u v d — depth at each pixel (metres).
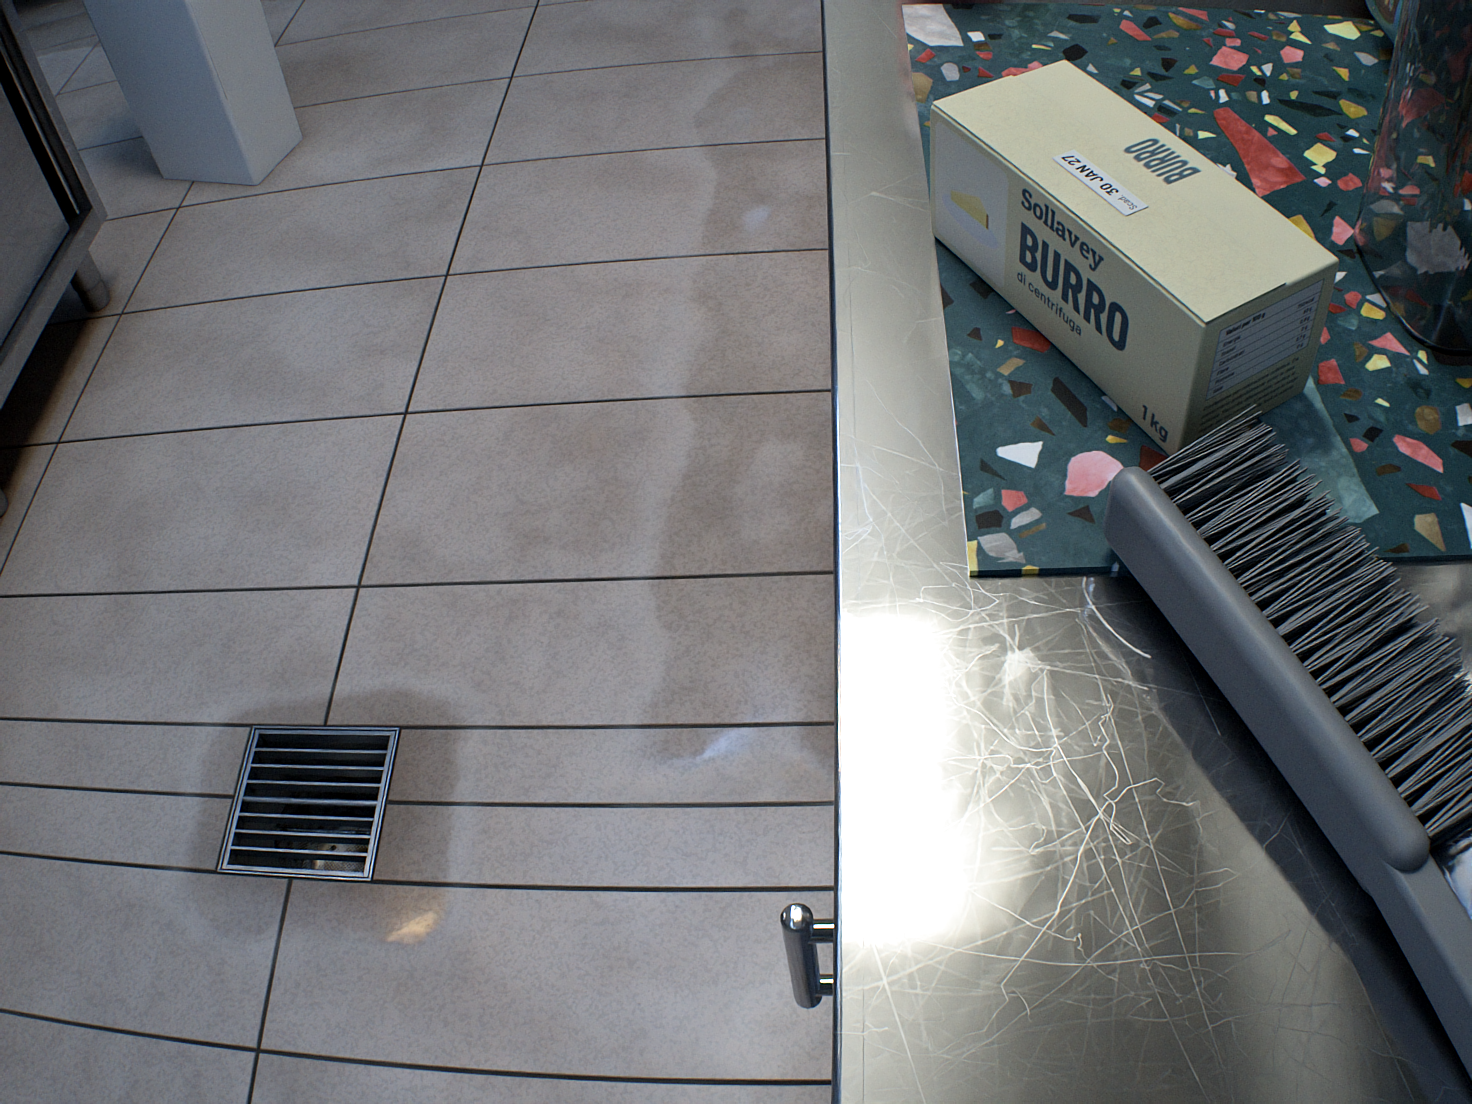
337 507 1.718
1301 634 0.380
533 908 1.329
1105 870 0.372
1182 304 0.415
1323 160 0.572
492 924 1.321
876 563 0.452
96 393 1.949
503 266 2.001
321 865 1.592
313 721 1.505
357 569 1.645
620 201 2.074
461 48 2.494
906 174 0.592
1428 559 0.424
